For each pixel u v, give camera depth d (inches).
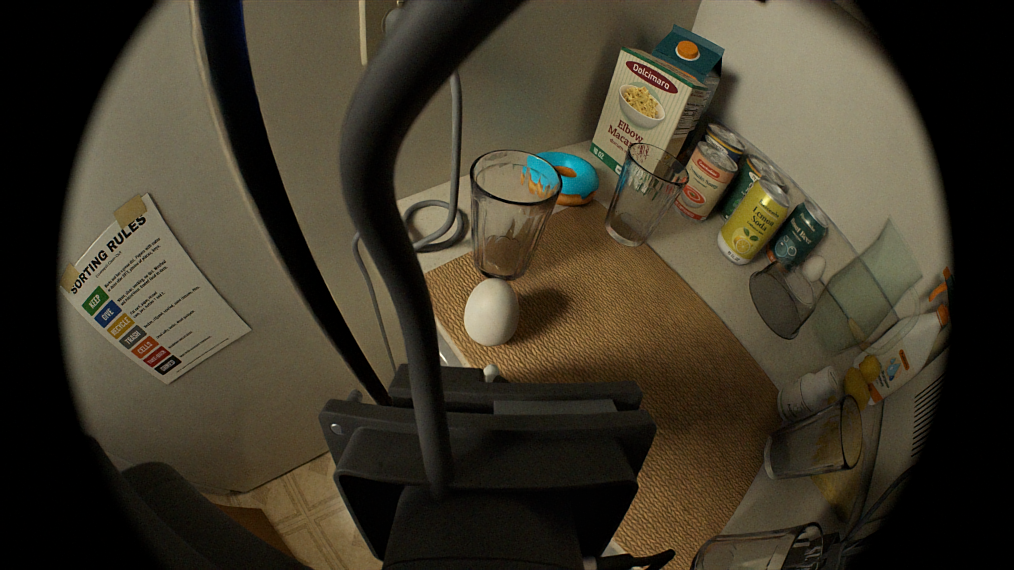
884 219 10.20
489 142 15.42
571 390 4.15
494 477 2.88
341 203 12.49
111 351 7.27
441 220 14.01
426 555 2.10
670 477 8.50
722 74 16.99
